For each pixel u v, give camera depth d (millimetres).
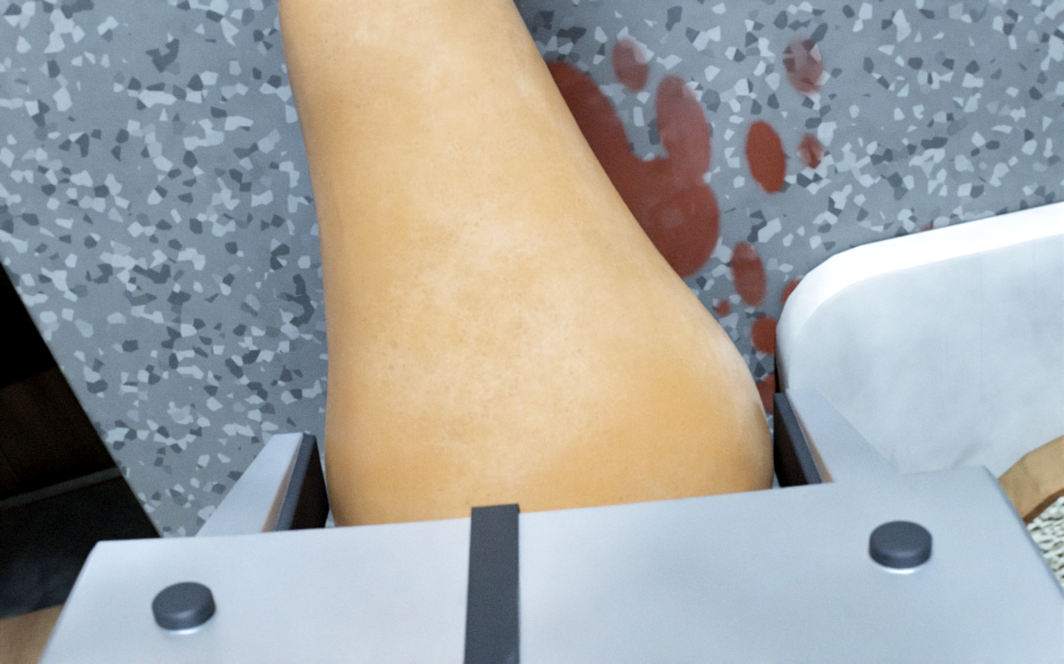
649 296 174
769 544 117
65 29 191
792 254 219
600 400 166
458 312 166
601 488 165
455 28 164
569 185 170
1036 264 210
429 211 165
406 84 163
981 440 230
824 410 181
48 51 192
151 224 210
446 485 167
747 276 220
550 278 166
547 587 115
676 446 168
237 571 121
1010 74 203
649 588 113
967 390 223
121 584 121
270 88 199
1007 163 212
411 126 164
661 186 211
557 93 178
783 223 216
